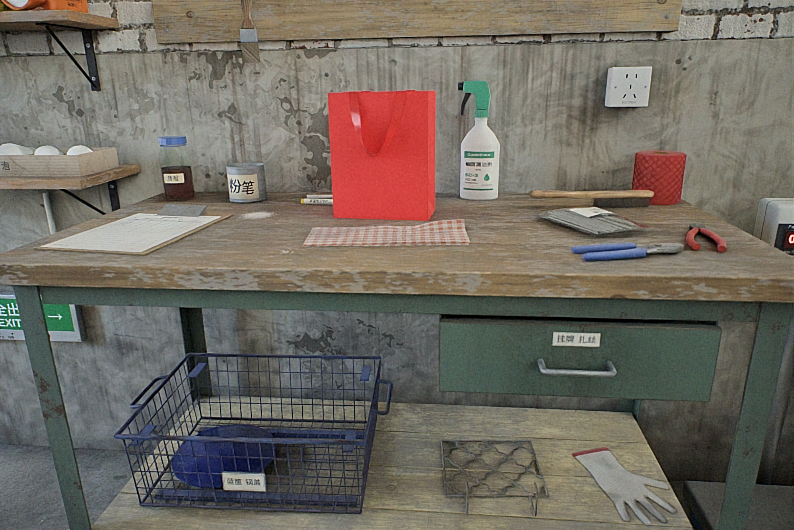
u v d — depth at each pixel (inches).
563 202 51.38
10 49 58.05
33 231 63.97
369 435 47.58
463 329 35.09
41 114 59.69
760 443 35.73
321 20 53.35
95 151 54.42
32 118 59.93
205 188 60.33
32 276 36.08
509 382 35.87
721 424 62.55
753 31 50.70
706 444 63.48
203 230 43.46
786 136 52.95
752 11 50.23
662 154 49.05
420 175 44.41
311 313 63.54
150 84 57.55
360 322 63.26
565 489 49.32
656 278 31.99
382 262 34.99
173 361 67.32
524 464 52.62
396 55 54.29
